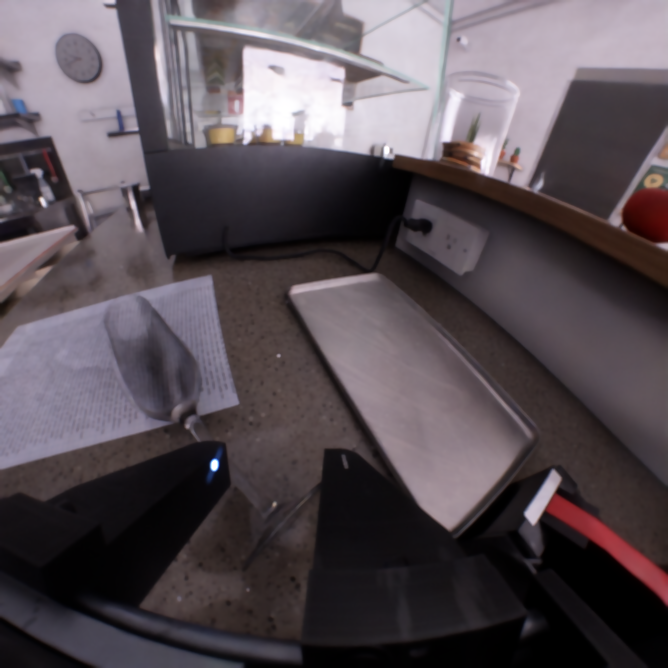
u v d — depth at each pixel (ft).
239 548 0.311
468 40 4.344
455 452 0.485
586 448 0.484
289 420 0.531
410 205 1.232
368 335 0.767
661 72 0.253
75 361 0.529
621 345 0.484
